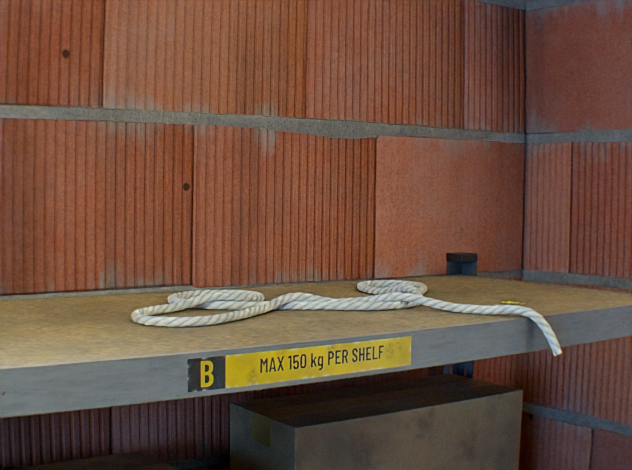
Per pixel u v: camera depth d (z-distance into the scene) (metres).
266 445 1.302
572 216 1.708
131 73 1.331
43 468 1.189
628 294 1.366
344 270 1.564
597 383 1.668
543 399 1.771
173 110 1.373
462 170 1.703
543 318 1.109
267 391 1.488
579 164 1.692
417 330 1.016
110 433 1.344
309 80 1.506
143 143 1.348
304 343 0.933
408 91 1.624
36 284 1.266
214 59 1.407
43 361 0.800
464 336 1.057
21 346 0.869
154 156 1.359
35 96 1.251
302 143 1.504
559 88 1.725
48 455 1.286
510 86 1.767
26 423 1.266
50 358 0.815
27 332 0.951
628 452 1.608
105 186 1.318
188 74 1.383
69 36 1.274
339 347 0.957
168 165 1.372
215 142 1.415
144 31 1.338
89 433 1.322
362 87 1.567
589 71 1.667
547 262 1.759
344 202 1.557
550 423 1.755
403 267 1.635
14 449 1.257
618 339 1.630
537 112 1.770
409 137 1.629
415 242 1.648
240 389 0.893
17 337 0.918
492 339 1.083
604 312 1.202
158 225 1.368
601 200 1.654
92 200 1.307
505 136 1.766
